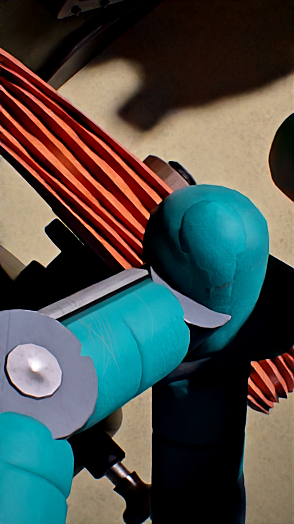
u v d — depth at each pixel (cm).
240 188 41.3
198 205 8.9
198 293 9.0
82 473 39.5
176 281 9.0
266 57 42.1
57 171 11.7
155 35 41.8
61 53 35.9
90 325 7.7
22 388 6.6
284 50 42.2
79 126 11.8
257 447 40.2
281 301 10.0
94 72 41.4
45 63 35.3
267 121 41.7
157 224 9.1
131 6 36.7
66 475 6.5
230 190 9.4
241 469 10.6
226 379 10.1
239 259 8.7
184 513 10.2
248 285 9.1
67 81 41.2
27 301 15.6
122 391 7.8
